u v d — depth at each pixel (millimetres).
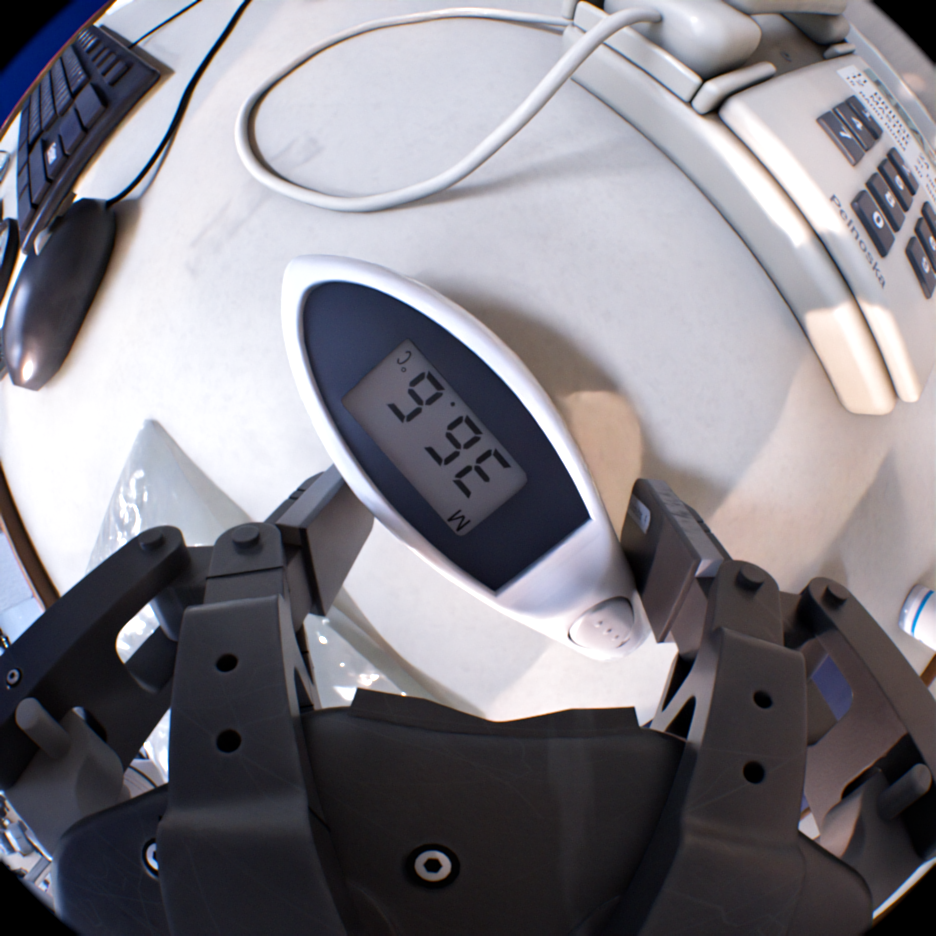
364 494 75
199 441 119
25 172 79
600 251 106
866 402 88
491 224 106
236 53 92
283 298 70
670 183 100
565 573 75
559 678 125
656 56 59
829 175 58
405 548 121
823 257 74
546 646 124
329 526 74
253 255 109
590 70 81
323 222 107
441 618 123
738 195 83
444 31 92
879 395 81
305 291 69
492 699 128
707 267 104
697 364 109
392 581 122
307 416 116
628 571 81
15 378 94
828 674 107
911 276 60
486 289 109
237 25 88
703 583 59
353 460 74
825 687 108
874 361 78
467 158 89
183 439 119
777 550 116
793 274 88
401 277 71
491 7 88
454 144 102
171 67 91
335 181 105
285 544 65
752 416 110
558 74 63
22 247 95
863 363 81
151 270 110
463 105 99
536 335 110
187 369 115
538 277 108
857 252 62
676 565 66
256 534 56
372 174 104
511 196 104
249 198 106
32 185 82
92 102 74
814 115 54
